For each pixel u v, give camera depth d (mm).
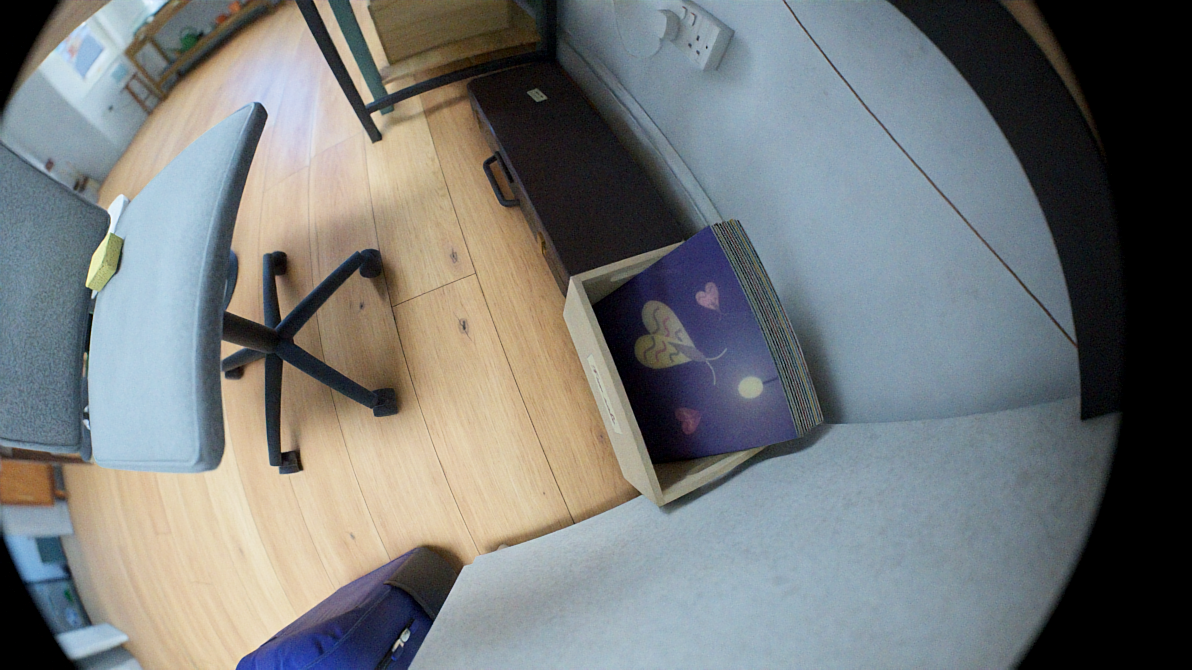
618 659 159
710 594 194
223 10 1095
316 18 371
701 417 455
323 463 570
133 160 964
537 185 607
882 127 177
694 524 328
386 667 217
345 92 585
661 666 136
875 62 156
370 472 571
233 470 547
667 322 487
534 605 278
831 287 370
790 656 90
